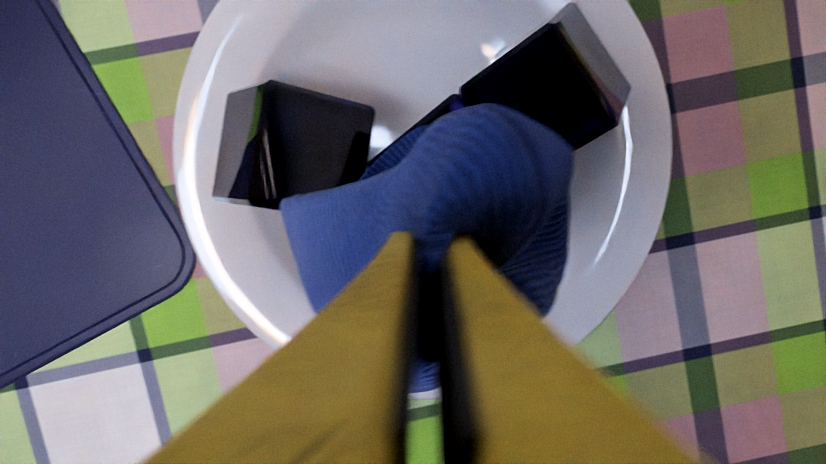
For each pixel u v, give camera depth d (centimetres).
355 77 33.1
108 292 34.0
